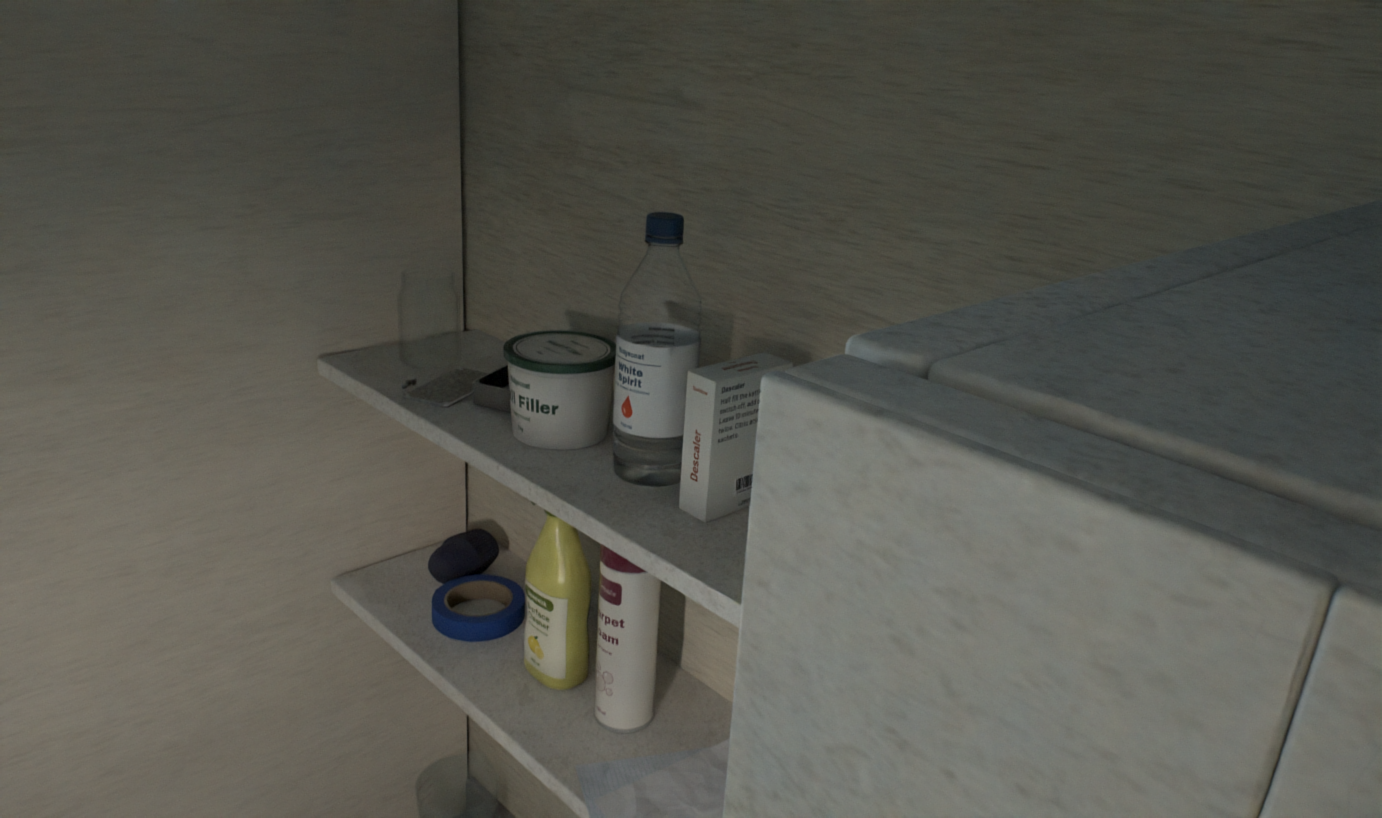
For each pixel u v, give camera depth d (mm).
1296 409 168
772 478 180
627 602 1049
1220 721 130
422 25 1244
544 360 1007
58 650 1165
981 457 149
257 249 1189
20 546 1105
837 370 180
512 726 1103
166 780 1304
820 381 175
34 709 1163
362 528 1393
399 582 1358
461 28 1287
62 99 1011
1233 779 130
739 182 999
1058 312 217
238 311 1195
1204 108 685
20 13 963
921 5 823
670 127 1054
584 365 999
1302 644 121
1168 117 703
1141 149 721
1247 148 670
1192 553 129
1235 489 142
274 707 1382
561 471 987
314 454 1313
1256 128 664
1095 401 166
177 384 1172
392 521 1422
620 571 1038
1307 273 269
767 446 179
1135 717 139
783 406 175
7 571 1103
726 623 1142
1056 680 147
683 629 1200
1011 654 151
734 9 963
